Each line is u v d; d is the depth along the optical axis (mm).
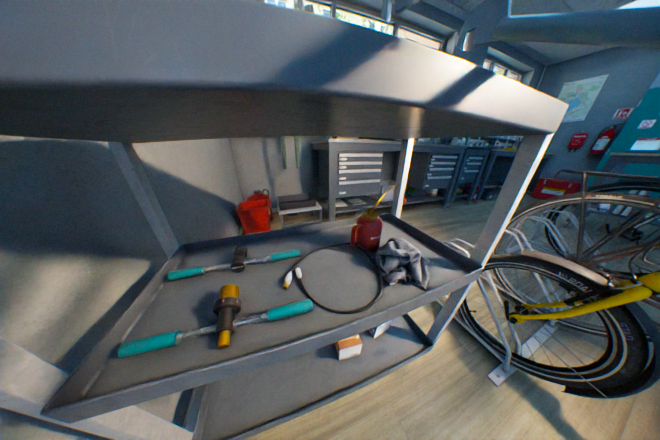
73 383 152
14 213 190
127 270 355
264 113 142
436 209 2290
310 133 350
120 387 167
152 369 186
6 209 184
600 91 2184
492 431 422
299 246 469
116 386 167
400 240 366
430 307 853
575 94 2419
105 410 148
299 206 1665
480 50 2117
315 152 1970
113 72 62
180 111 113
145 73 66
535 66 2587
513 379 532
